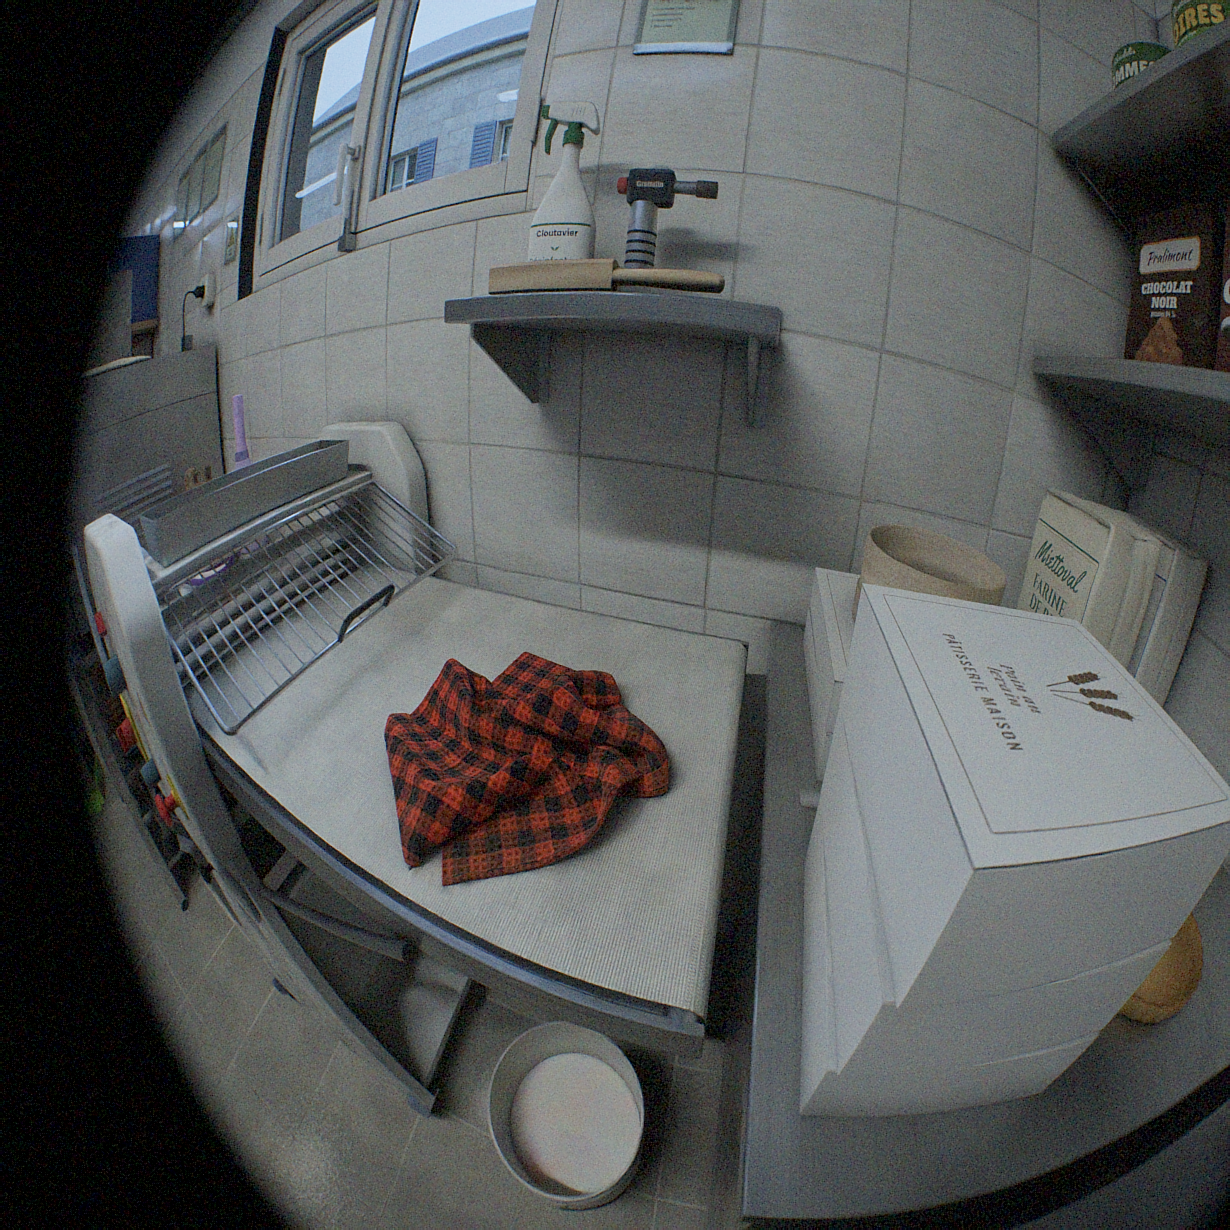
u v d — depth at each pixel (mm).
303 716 386
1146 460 623
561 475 754
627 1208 557
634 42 516
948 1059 178
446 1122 576
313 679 441
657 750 455
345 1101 480
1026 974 148
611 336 678
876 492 728
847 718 308
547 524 784
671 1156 675
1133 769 161
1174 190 404
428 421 735
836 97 536
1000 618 291
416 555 757
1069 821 137
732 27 502
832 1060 192
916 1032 165
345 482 631
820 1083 196
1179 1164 111
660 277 437
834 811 308
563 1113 598
